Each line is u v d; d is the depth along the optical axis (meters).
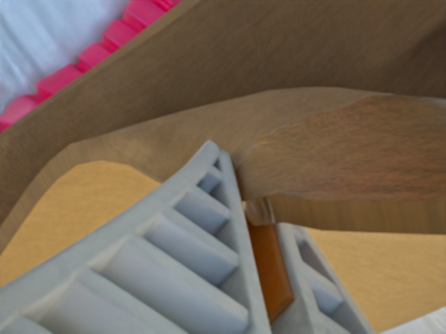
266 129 0.151
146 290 0.096
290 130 0.150
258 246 0.134
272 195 0.133
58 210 0.182
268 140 0.148
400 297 0.240
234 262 0.111
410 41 0.294
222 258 0.110
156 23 0.234
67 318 0.082
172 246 0.109
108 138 0.170
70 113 0.232
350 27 0.275
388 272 0.228
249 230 0.141
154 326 0.083
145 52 0.233
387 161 0.136
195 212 0.123
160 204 0.109
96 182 0.181
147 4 0.255
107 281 0.083
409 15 0.289
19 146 0.232
